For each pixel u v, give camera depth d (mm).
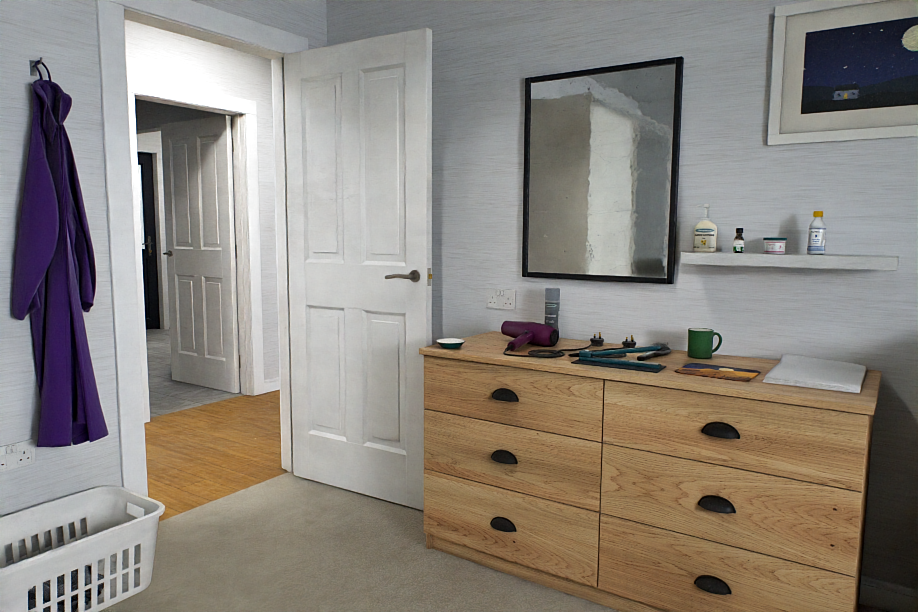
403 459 2905
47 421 2186
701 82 2325
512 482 2281
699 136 2345
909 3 1972
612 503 2082
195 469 3376
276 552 2512
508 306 2832
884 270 1951
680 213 2406
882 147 2049
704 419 1900
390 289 2855
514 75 2726
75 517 2362
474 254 2914
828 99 2109
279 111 3152
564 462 2163
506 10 2719
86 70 2347
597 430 2088
